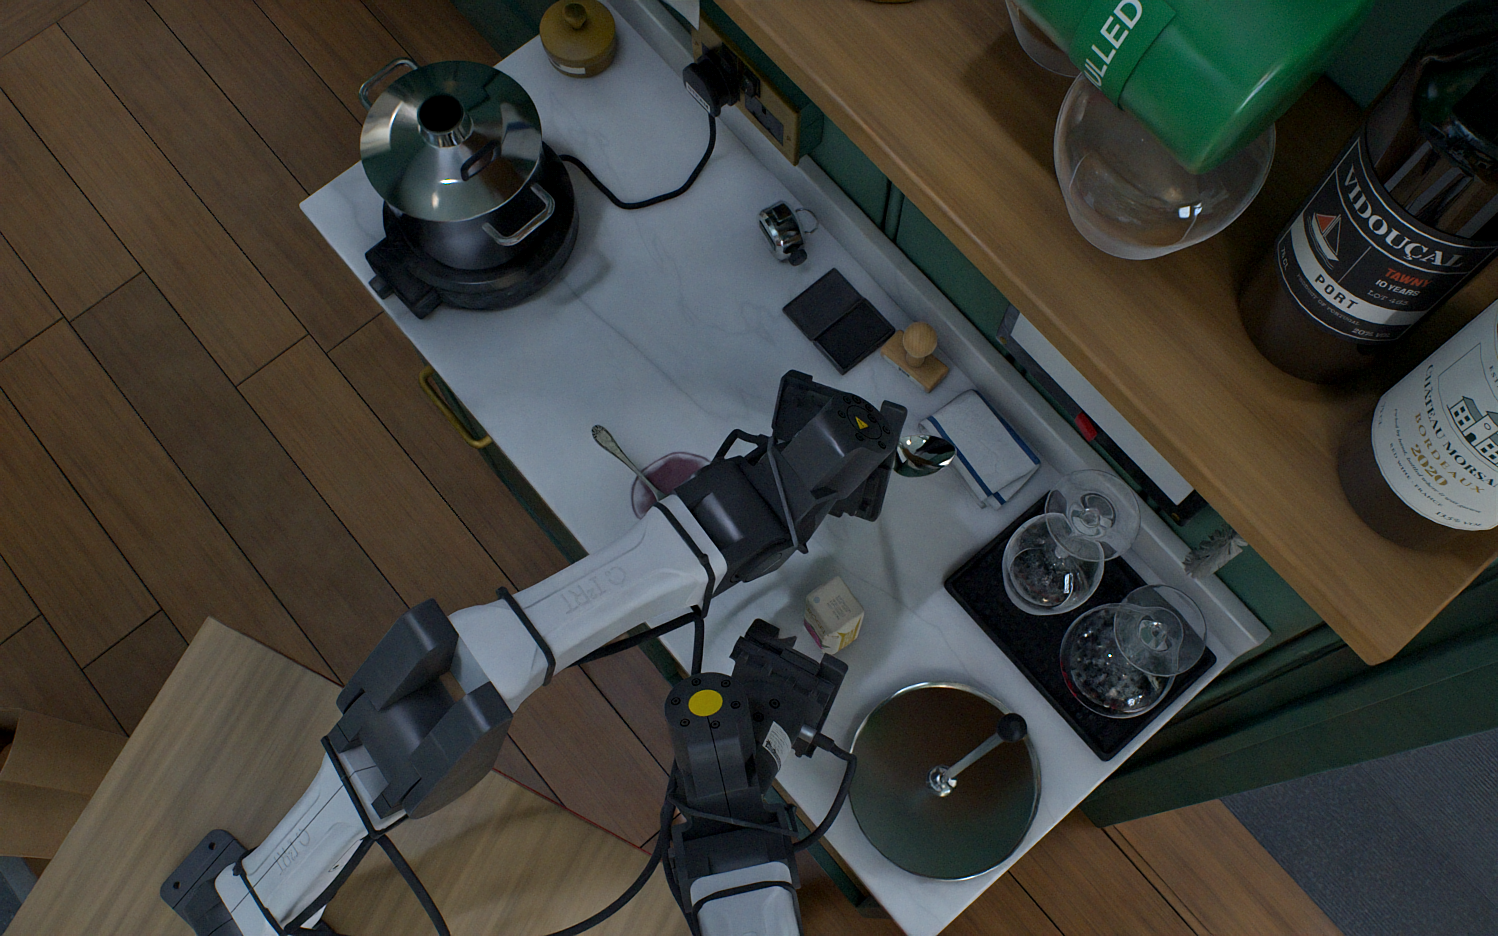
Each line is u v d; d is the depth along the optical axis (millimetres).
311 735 1155
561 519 1247
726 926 828
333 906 1115
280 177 2366
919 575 1229
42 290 2304
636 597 869
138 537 2177
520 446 1266
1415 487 562
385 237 1282
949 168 667
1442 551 610
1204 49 430
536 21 2149
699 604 1222
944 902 1146
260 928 946
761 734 981
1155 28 436
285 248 2325
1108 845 2031
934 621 1216
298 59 2435
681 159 1354
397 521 2183
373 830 849
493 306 1293
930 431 1249
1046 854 2028
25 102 2412
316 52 2439
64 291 2304
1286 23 420
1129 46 445
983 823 1161
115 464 2213
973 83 681
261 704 1163
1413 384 550
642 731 2083
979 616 1205
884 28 691
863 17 693
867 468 950
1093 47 457
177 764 1149
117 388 2253
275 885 929
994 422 1254
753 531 915
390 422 2233
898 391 1281
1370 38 646
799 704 1011
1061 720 1190
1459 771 2060
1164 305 646
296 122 2397
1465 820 2039
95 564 2164
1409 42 629
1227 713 1367
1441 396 523
